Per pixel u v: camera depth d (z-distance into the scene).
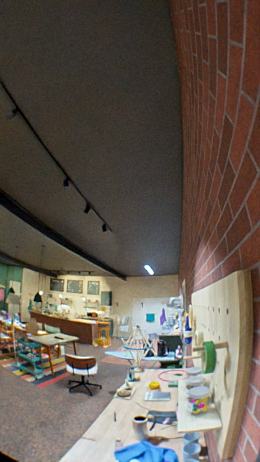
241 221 0.402
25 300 6.863
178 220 2.850
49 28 0.427
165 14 0.430
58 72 0.756
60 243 3.477
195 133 0.825
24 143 1.293
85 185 1.990
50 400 1.279
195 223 1.293
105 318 7.061
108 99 1.036
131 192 2.148
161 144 1.465
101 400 1.604
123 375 2.723
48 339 2.754
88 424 0.954
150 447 0.313
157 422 0.547
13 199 2.137
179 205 2.427
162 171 1.802
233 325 0.341
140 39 0.605
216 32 0.199
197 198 1.092
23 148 1.347
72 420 0.965
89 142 1.415
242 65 0.189
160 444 0.342
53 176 1.795
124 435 0.420
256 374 0.211
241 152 0.338
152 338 6.551
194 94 0.627
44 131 1.223
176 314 4.087
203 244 1.003
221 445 0.144
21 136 1.209
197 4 0.178
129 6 0.382
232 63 0.218
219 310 0.502
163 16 0.444
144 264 5.778
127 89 0.967
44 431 0.625
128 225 3.010
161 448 0.303
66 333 5.423
